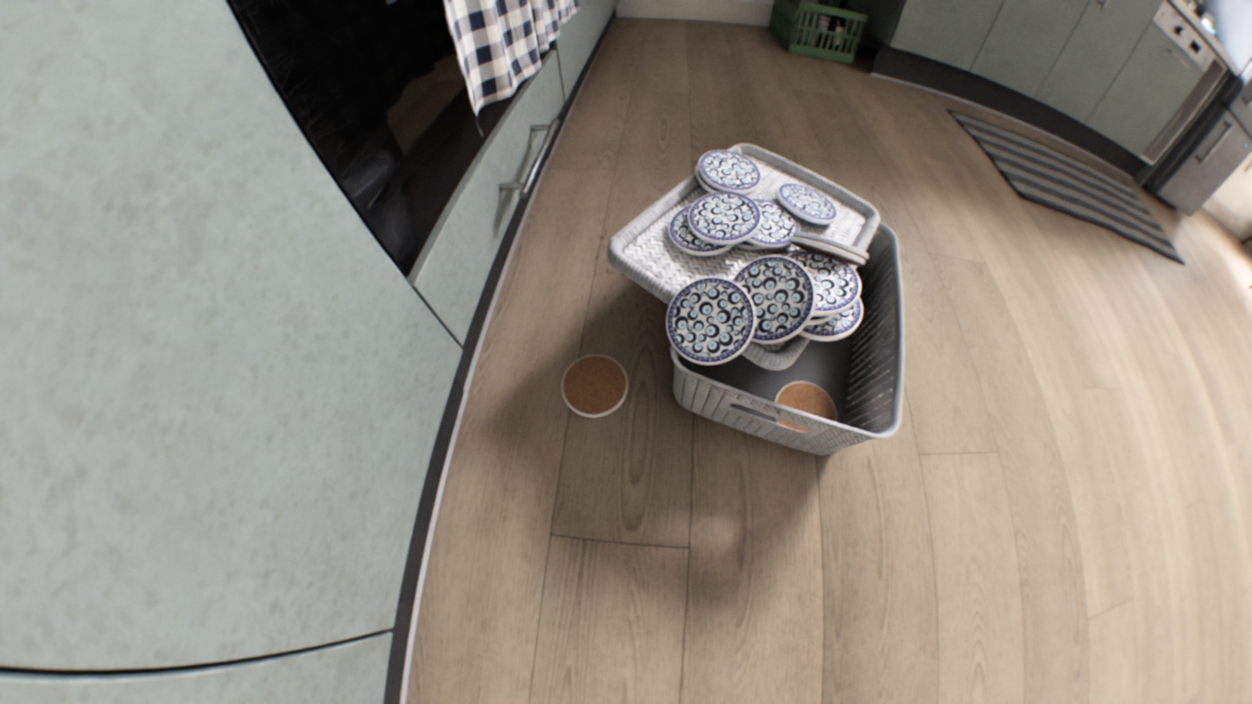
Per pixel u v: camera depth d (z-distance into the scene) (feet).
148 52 0.205
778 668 1.160
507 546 1.422
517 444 1.645
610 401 1.712
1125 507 1.244
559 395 1.761
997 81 3.253
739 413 1.461
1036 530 1.299
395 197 0.868
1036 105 3.418
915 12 2.924
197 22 0.256
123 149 0.221
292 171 0.532
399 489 0.948
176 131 0.292
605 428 1.678
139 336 0.291
